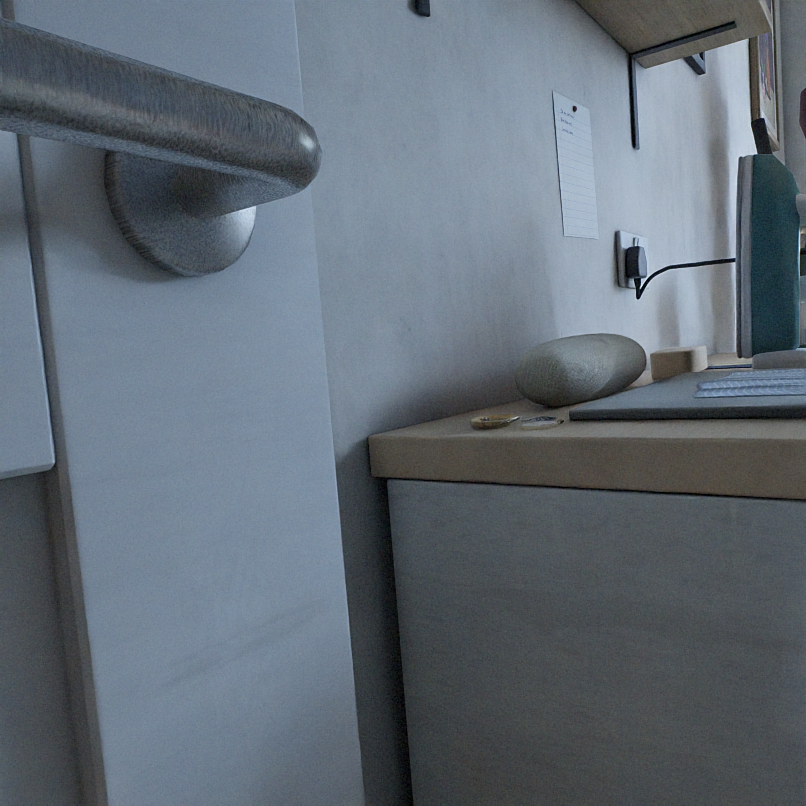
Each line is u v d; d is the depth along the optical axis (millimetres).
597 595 455
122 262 206
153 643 212
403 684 591
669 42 1092
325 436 273
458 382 674
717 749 421
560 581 469
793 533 384
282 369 256
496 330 740
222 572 233
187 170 205
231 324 237
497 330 742
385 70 586
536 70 836
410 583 543
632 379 780
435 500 521
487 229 728
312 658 266
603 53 1034
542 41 852
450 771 541
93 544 197
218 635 231
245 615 240
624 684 451
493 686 509
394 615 582
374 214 570
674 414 498
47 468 189
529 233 812
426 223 633
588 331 962
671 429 452
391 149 591
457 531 512
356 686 540
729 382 668
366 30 565
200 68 229
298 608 260
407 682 556
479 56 720
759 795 410
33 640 194
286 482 256
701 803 430
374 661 559
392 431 567
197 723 224
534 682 489
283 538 255
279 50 257
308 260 267
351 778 282
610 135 1052
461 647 522
